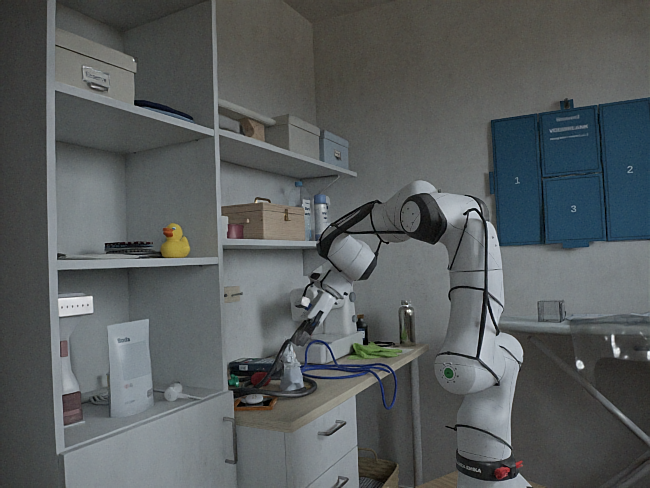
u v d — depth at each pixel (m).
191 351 1.377
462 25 2.302
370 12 2.517
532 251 2.158
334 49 2.610
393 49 2.459
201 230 1.363
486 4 2.251
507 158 2.194
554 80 2.118
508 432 1.028
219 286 1.333
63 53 1.004
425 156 2.382
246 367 1.783
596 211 2.017
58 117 1.106
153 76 1.454
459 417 1.061
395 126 2.452
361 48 2.539
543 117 2.125
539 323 1.815
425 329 2.375
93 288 1.387
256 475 1.315
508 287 2.203
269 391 1.447
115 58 1.110
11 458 0.966
